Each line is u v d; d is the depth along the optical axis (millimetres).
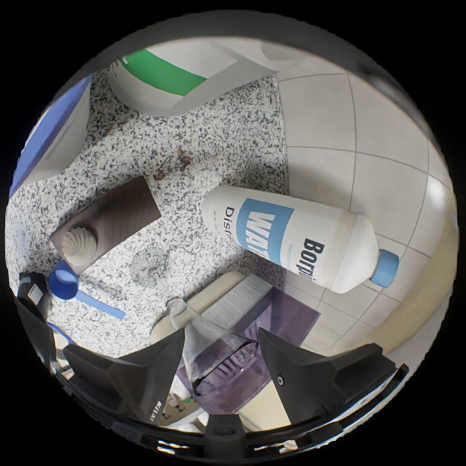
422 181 82
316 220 128
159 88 84
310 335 428
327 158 177
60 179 96
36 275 84
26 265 72
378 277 100
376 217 159
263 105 186
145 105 113
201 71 67
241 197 195
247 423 584
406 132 71
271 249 161
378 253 105
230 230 203
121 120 121
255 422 583
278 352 70
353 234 104
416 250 117
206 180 234
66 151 64
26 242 71
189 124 181
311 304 355
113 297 181
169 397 724
